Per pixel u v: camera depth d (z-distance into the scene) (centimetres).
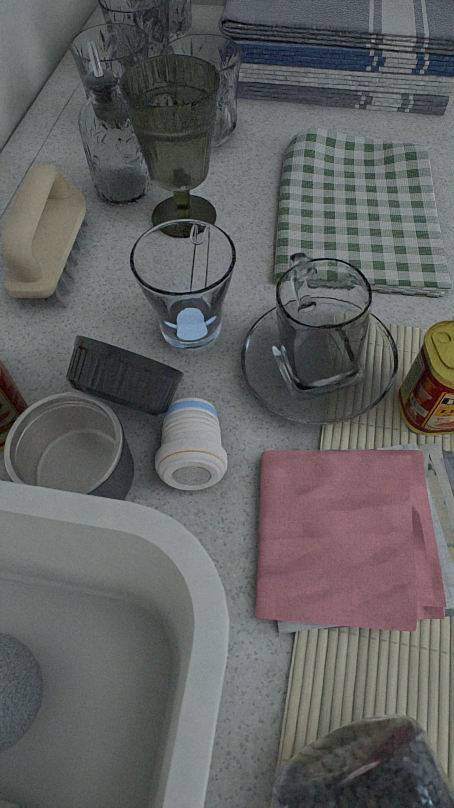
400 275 50.5
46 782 31.0
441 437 42.3
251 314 49.5
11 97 64.4
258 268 52.5
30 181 47.2
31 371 46.7
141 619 35.8
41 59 69.9
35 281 47.3
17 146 63.8
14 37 62.9
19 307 50.6
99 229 55.8
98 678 33.9
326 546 36.4
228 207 57.2
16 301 51.0
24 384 46.1
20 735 29.2
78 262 53.4
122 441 36.2
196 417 38.9
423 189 56.3
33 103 68.7
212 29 78.0
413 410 40.8
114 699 33.3
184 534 27.0
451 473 40.3
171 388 39.8
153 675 34.0
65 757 31.7
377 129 64.2
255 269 52.4
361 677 33.7
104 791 30.8
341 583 35.1
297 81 64.7
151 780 31.0
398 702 32.9
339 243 52.7
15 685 28.7
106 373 36.9
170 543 26.7
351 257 51.7
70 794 30.7
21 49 64.8
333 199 56.1
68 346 48.1
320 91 65.4
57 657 34.6
